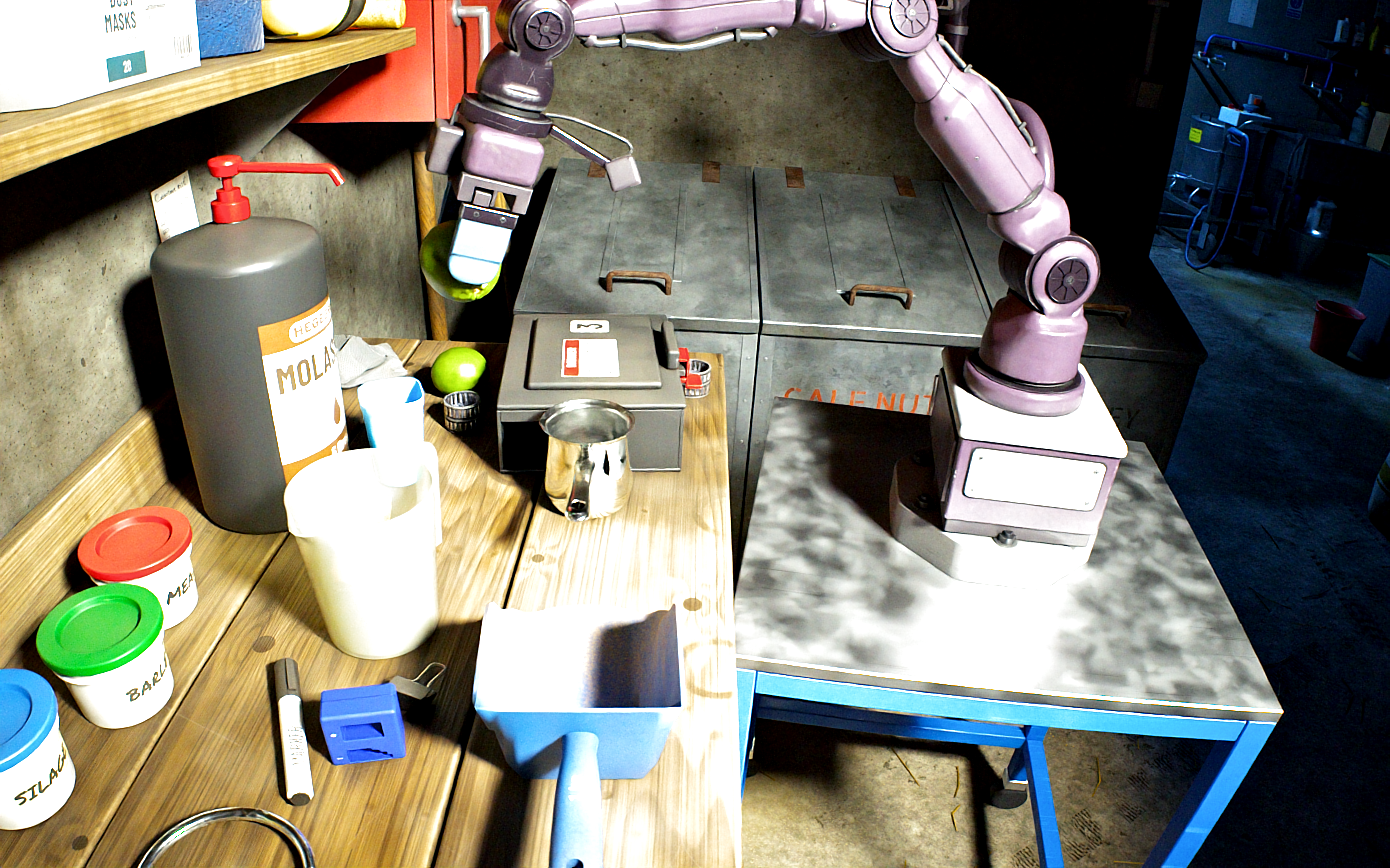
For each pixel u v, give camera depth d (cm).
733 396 170.2
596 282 167.1
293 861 49.5
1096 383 167.8
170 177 85.8
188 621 67.8
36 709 48.3
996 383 86.2
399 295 169.6
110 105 44.8
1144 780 160.7
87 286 73.4
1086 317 168.1
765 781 160.8
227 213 70.1
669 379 95.1
